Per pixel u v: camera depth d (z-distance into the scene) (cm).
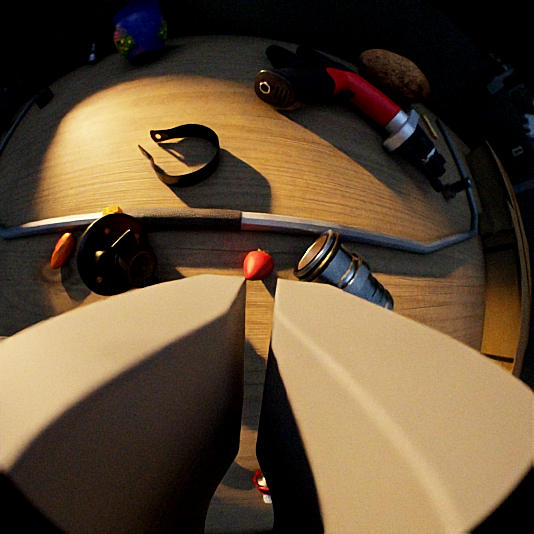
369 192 19.7
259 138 17.6
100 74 13.5
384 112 17.4
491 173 23.2
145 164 15.2
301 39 20.1
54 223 11.5
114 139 14.5
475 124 23.4
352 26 13.2
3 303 9.6
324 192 18.4
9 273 10.3
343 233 16.8
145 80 15.4
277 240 17.1
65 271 13.0
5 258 10.1
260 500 14.5
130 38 8.1
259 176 17.3
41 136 11.3
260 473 14.3
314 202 18.1
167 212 13.9
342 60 23.6
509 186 21.9
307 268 13.1
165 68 16.1
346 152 19.6
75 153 13.3
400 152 22.1
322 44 20.7
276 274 16.9
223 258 16.1
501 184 20.9
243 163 17.1
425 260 20.9
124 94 14.8
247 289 16.3
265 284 16.6
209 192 16.3
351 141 20.0
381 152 21.0
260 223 15.4
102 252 9.0
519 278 16.5
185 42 17.0
